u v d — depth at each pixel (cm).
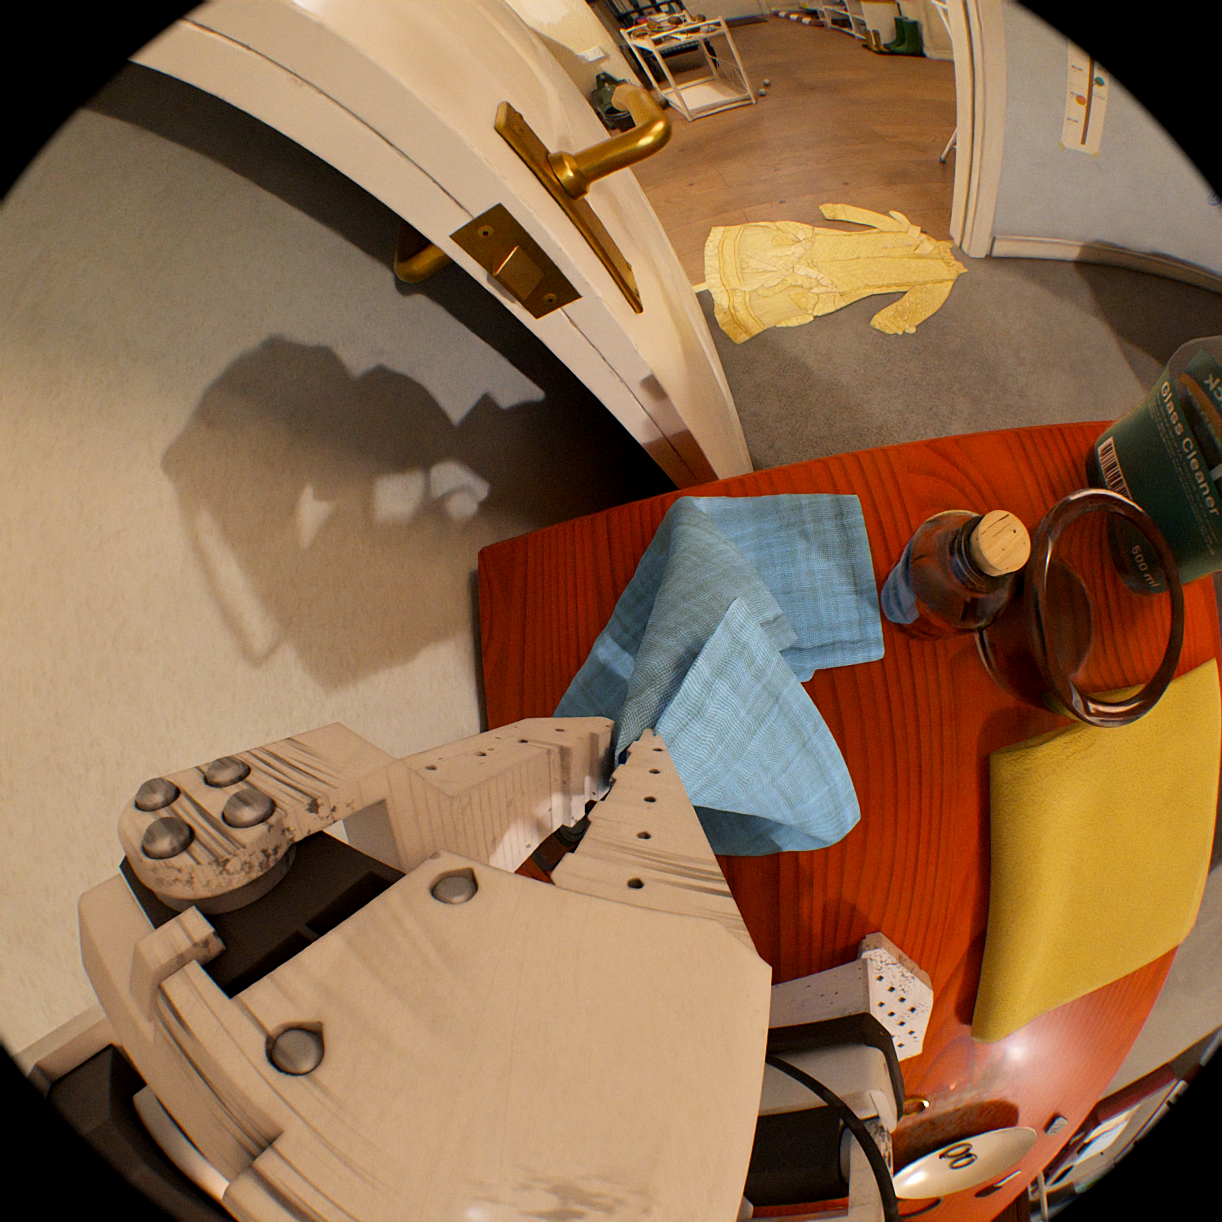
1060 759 11.9
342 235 19.6
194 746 12.3
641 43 85.7
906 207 85.1
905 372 89.7
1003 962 11.1
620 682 21.8
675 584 14.4
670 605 13.4
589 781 9.2
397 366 25.3
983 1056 10.4
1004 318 74.2
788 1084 7.9
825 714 18.2
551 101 21.6
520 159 10.3
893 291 89.6
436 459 28.4
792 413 103.4
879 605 17.6
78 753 7.4
